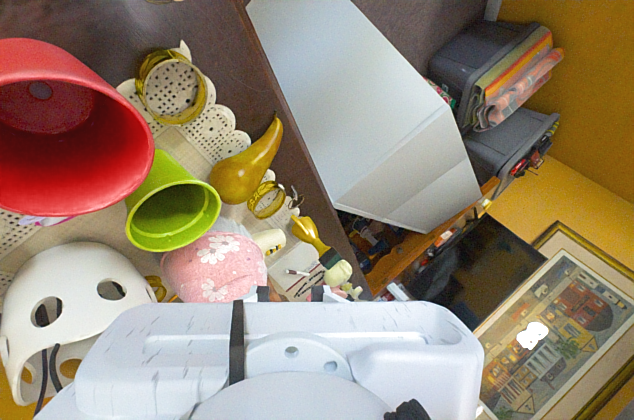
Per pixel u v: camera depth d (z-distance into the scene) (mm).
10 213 292
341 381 96
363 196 830
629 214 2069
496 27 1863
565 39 1738
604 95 1773
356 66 780
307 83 857
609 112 1814
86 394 123
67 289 291
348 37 802
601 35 1594
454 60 1832
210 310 182
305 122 845
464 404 138
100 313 287
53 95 247
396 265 1852
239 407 84
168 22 271
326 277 932
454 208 1526
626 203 2100
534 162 2010
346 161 764
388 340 163
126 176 250
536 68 1712
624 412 1669
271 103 400
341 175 767
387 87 728
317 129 821
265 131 426
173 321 169
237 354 129
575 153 2172
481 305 1805
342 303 197
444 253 1972
